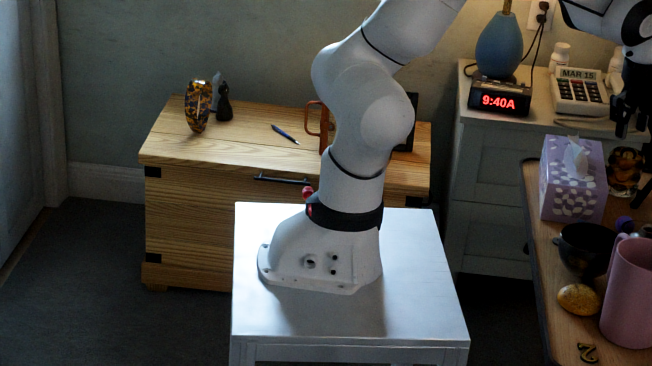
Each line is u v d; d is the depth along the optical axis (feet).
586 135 9.019
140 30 10.362
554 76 9.630
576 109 9.168
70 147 11.088
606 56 10.156
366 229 5.755
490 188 9.392
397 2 5.254
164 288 9.897
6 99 9.629
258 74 10.505
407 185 9.091
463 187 9.405
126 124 10.901
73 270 10.130
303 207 6.613
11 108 9.779
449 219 9.585
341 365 9.228
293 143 9.573
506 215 9.521
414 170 9.327
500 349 9.651
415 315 5.702
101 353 9.084
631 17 6.233
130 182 11.199
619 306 5.600
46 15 10.080
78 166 11.168
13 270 10.045
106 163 11.154
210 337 9.407
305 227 5.803
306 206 5.816
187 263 9.738
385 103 5.151
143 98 10.735
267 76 10.509
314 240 5.764
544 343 5.692
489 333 9.851
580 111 9.175
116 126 10.921
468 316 10.059
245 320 5.521
